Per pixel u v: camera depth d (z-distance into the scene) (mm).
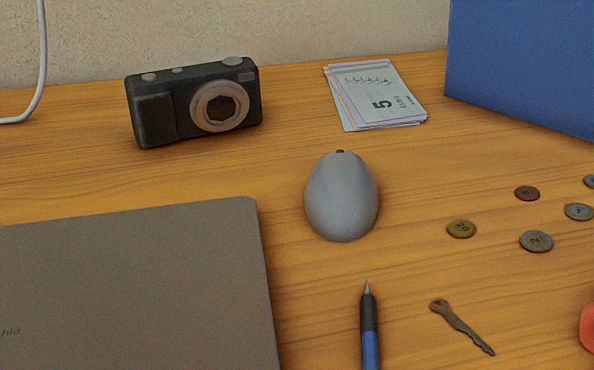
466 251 540
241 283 471
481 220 573
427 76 789
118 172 600
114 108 690
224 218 528
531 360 453
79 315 439
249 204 544
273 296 488
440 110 725
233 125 651
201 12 759
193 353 419
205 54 783
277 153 639
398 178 617
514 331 473
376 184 587
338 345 454
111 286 462
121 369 407
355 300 489
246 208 540
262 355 421
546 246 547
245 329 438
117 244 497
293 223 556
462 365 446
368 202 554
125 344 422
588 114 676
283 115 698
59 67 738
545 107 697
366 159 640
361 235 546
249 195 584
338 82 754
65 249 489
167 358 415
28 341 420
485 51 704
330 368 438
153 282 467
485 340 465
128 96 608
